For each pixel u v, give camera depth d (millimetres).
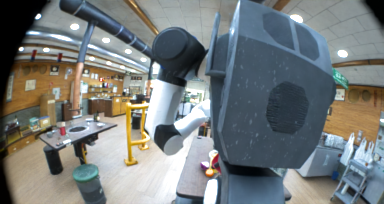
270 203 203
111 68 5440
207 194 325
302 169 2304
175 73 263
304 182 2064
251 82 156
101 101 5657
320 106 160
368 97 1144
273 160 196
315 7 534
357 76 1204
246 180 232
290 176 2312
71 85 3314
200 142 1557
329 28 715
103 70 5410
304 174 2199
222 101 224
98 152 2027
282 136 181
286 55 138
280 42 134
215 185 326
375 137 974
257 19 130
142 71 6897
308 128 174
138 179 1658
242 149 190
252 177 237
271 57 142
